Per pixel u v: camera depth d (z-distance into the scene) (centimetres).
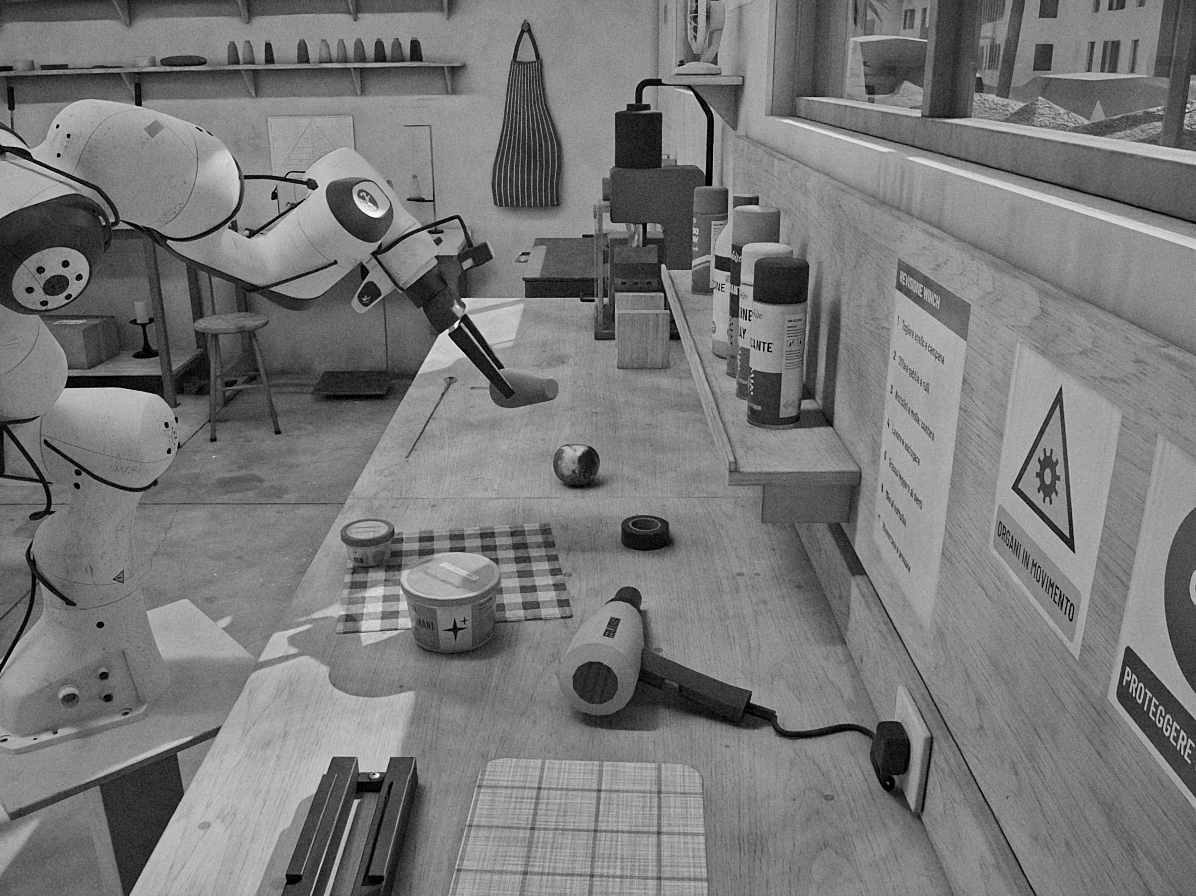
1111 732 59.1
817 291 138.4
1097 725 60.8
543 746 105.2
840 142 134.4
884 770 95.2
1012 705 73.6
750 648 122.7
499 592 135.7
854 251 118.5
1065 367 65.1
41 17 495.9
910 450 97.7
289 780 100.0
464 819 94.9
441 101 510.6
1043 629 68.5
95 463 114.2
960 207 90.4
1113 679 58.8
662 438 191.4
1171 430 52.8
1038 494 69.2
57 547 117.5
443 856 90.3
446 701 112.7
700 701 108.8
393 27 498.8
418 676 117.3
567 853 90.5
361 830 93.4
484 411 206.7
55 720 120.6
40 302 90.4
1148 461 55.1
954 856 85.3
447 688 115.1
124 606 123.4
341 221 120.1
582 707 107.7
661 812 95.5
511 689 114.9
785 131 172.8
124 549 122.1
